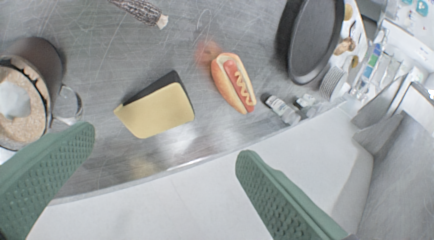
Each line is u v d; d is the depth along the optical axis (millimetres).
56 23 102
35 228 106
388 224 162
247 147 424
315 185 366
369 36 1302
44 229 116
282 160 417
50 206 151
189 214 241
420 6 1069
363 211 309
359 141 647
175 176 297
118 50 171
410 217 114
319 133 607
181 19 195
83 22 124
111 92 197
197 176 312
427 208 84
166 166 286
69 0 97
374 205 274
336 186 378
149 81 225
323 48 484
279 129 502
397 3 1564
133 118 232
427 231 55
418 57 2053
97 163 238
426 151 171
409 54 2422
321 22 382
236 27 253
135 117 232
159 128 266
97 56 158
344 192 364
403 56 2728
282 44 349
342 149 558
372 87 6620
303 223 55
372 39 1277
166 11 176
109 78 184
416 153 215
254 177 100
